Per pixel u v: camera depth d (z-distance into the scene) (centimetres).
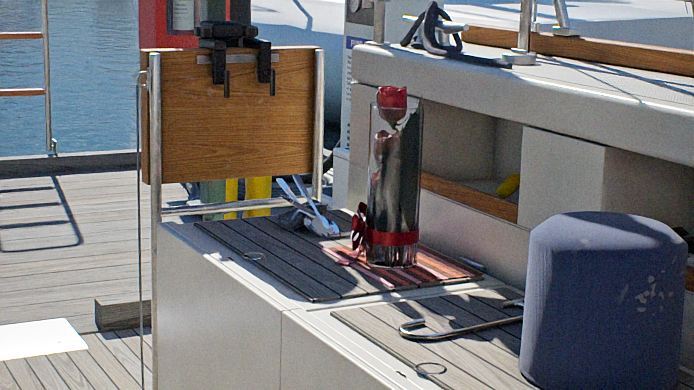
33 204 447.8
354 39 428.6
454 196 222.5
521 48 239.5
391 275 207.4
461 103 217.9
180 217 433.8
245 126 262.1
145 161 253.7
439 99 225.0
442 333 175.2
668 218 191.9
